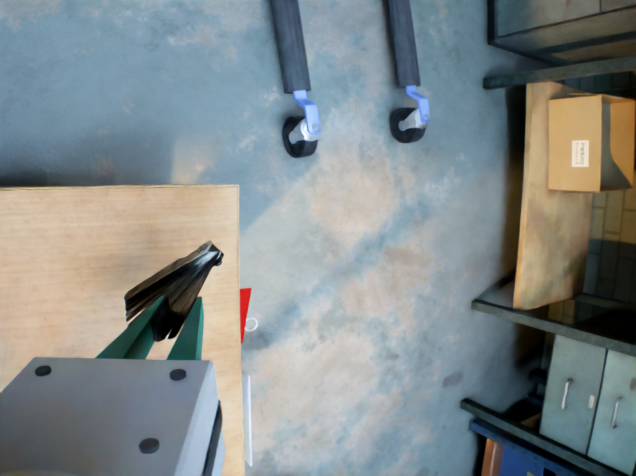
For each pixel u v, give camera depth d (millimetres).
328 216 1404
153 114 1101
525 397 2153
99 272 338
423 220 1611
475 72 1662
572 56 1717
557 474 1581
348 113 1393
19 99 942
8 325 308
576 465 1573
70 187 320
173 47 1101
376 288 1540
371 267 1517
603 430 1372
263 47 1223
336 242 1432
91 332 340
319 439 1506
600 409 1382
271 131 1271
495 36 1606
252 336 1324
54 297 323
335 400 1517
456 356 1813
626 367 1311
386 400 1642
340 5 1328
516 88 1801
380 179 1488
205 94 1161
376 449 1655
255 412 1362
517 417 2145
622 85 1762
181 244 369
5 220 300
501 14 1552
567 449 1470
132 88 1066
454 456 1920
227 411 409
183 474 122
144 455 126
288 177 1317
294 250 1359
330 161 1382
